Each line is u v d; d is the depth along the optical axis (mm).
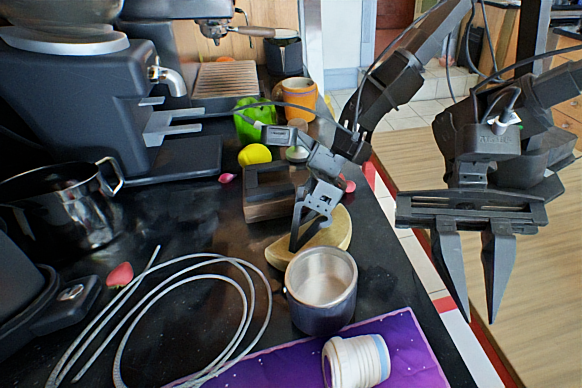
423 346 386
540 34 520
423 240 559
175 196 593
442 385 353
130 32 704
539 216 335
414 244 1719
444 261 308
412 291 448
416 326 406
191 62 889
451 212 337
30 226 452
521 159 606
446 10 448
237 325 399
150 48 587
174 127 607
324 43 3284
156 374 357
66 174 495
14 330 380
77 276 454
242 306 420
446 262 308
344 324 392
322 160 467
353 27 3296
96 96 516
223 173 657
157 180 608
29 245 474
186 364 363
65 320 395
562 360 382
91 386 357
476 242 527
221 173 657
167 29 721
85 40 504
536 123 363
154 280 447
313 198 431
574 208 608
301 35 1295
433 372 362
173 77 587
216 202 584
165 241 504
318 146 465
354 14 3237
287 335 391
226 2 730
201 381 344
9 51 481
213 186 621
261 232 527
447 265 307
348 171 679
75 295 403
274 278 456
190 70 861
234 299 427
